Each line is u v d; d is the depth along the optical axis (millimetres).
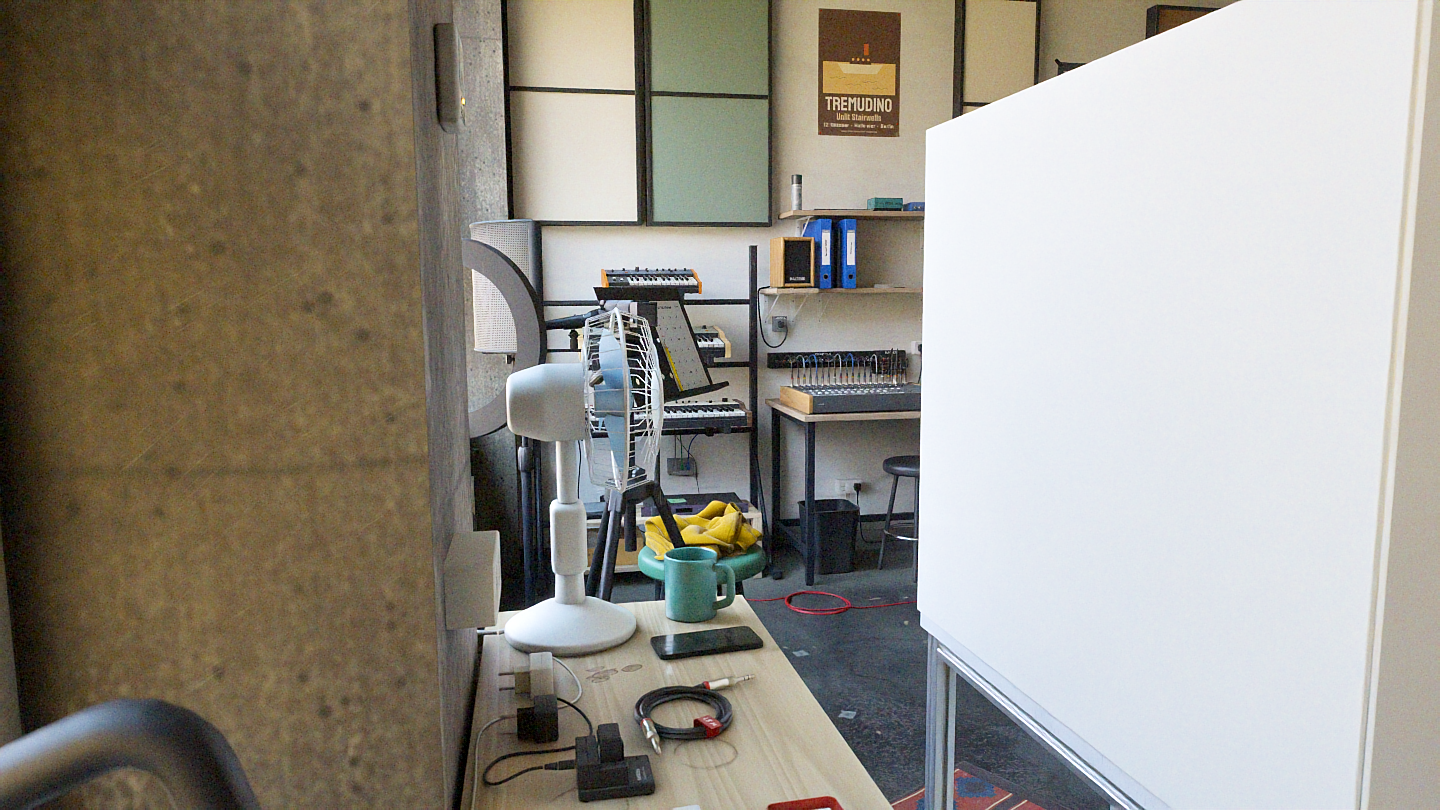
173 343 747
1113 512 1059
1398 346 715
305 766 806
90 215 725
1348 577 759
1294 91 796
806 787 927
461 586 898
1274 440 829
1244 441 863
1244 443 863
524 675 1138
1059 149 1142
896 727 2740
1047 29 4693
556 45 4176
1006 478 1293
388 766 820
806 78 4485
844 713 2833
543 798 911
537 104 4190
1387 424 723
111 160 723
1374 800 756
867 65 4534
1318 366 781
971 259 1372
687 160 4348
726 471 4634
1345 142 748
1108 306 1056
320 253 760
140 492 755
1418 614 744
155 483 756
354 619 799
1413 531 733
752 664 1238
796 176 4334
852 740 2662
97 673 764
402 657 811
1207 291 904
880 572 4271
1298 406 802
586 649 1271
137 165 727
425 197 833
